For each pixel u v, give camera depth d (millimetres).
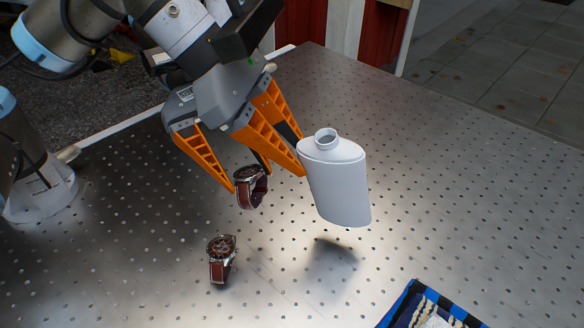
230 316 486
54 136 2051
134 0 334
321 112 828
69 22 336
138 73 2575
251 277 525
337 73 959
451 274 526
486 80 2474
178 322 478
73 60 367
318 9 1783
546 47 2837
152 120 810
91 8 333
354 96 877
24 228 592
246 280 526
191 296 504
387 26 2036
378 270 541
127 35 2867
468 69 2587
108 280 523
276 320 479
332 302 497
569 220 601
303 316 483
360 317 481
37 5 334
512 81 2462
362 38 1893
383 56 2180
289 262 543
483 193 642
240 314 485
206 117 370
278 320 479
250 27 317
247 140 404
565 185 655
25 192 573
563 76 2507
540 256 547
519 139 752
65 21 329
